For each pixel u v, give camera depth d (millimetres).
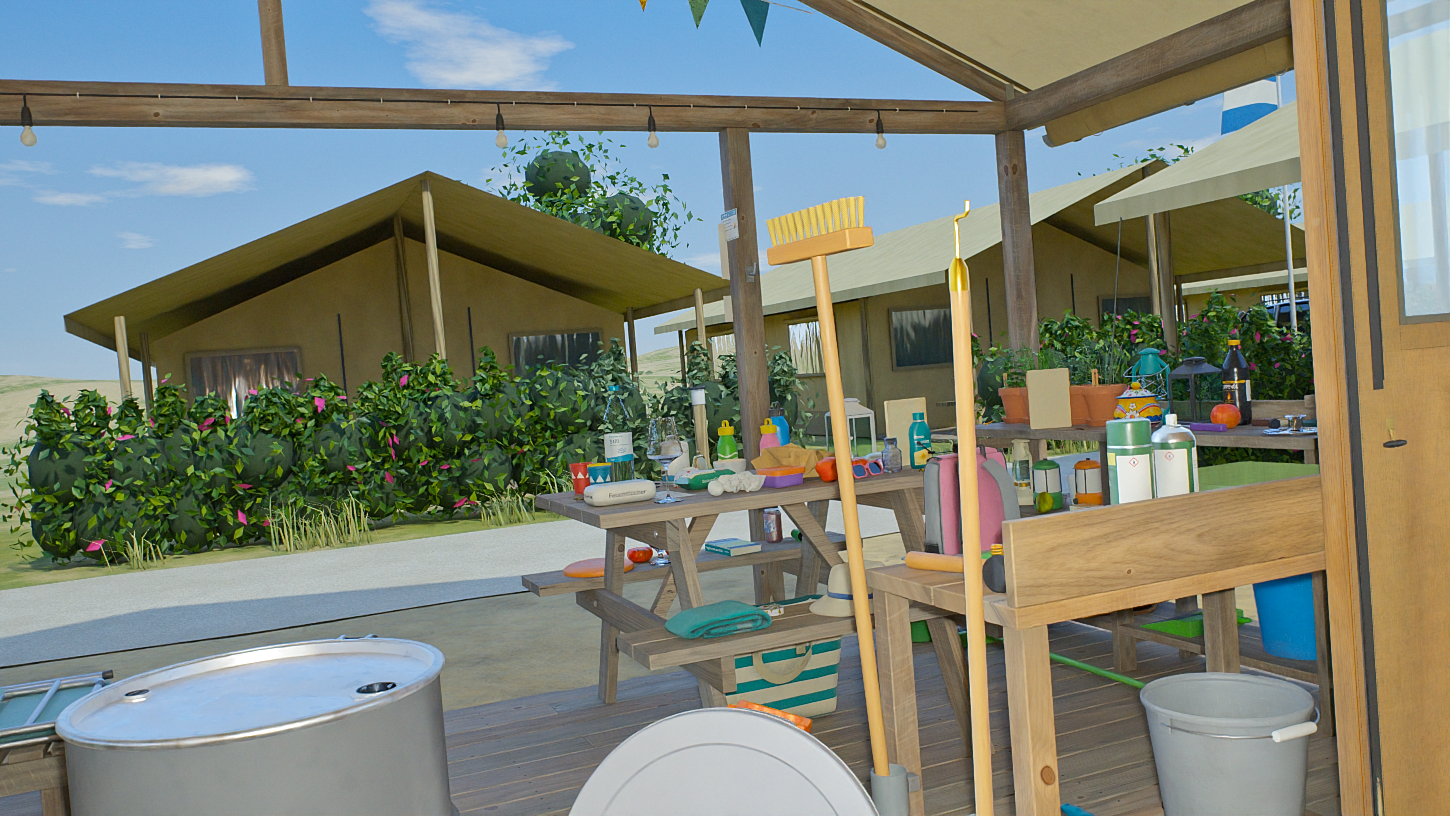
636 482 3159
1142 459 1685
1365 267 1672
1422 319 1716
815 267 1767
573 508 3155
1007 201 4740
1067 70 4534
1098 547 1605
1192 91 3938
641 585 5974
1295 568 1756
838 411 1780
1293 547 1752
